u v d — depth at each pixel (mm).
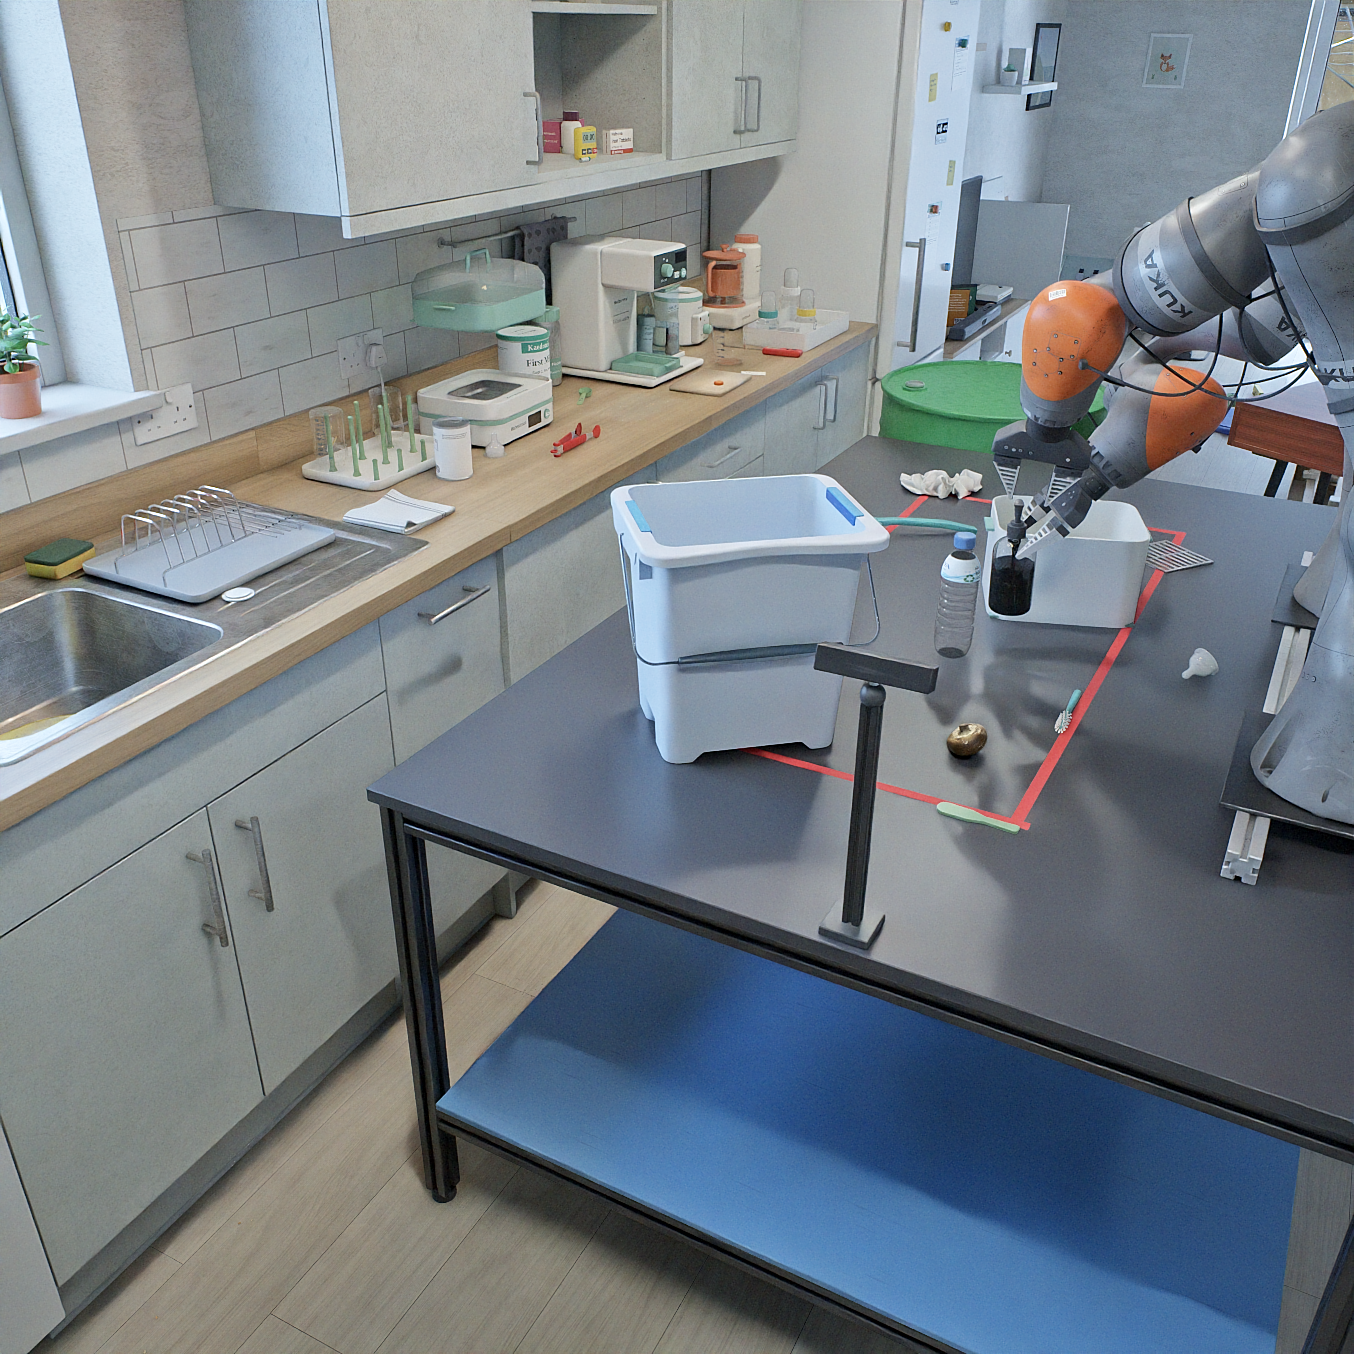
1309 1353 1345
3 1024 1566
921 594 2289
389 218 2263
